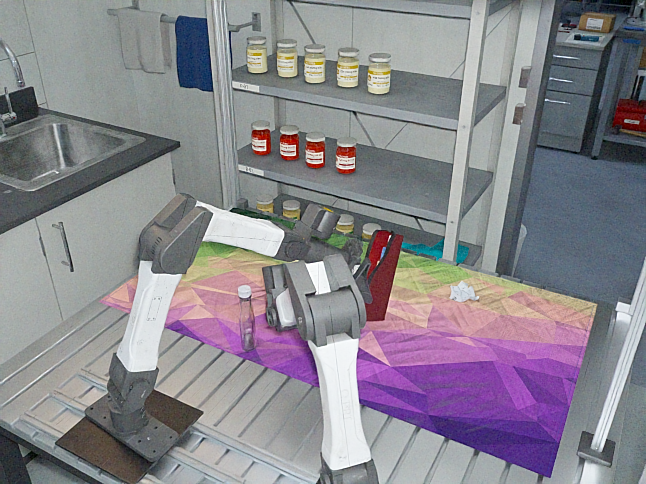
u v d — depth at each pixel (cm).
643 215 354.8
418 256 176.0
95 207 193.6
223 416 125.3
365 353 140.5
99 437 116.4
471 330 147.5
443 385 131.6
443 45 204.8
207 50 235.2
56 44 246.1
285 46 201.6
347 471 92.5
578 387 131.2
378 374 134.6
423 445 118.0
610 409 110.5
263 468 113.5
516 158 208.9
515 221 219.8
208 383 132.4
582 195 377.0
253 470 113.1
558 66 410.5
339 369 88.8
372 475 92.6
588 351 141.1
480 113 177.4
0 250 168.3
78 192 180.0
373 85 189.7
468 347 142.2
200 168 289.0
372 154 227.6
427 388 130.9
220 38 174.7
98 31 261.8
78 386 131.7
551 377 133.7
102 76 269.7
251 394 129.6
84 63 259.9
